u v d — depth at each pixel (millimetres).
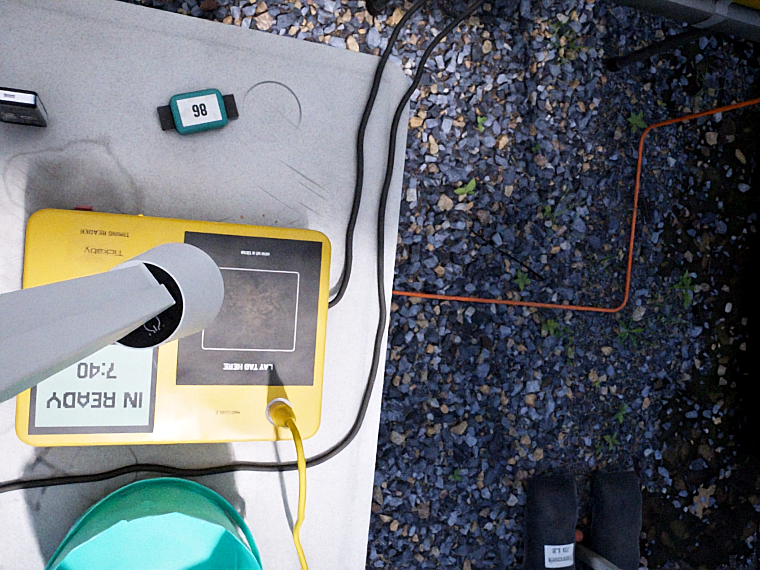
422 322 1568
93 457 652
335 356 728
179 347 601
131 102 652
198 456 684
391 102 741
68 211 570
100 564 653
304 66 707
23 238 626
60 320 194
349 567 741
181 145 669
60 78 631
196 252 380
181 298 318
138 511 567
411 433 1576
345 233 727
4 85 616
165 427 600
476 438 1628
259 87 692
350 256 723
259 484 706
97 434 582
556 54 1663
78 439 577
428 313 1578
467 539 1634
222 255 611
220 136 681
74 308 218
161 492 628
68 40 633
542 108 1661
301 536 722
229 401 618
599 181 1722
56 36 629
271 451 709
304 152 710
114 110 648
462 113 1592
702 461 1856
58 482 636
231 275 614
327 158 718
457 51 1580
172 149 666
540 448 1690
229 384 616
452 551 1620
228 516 696
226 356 615
